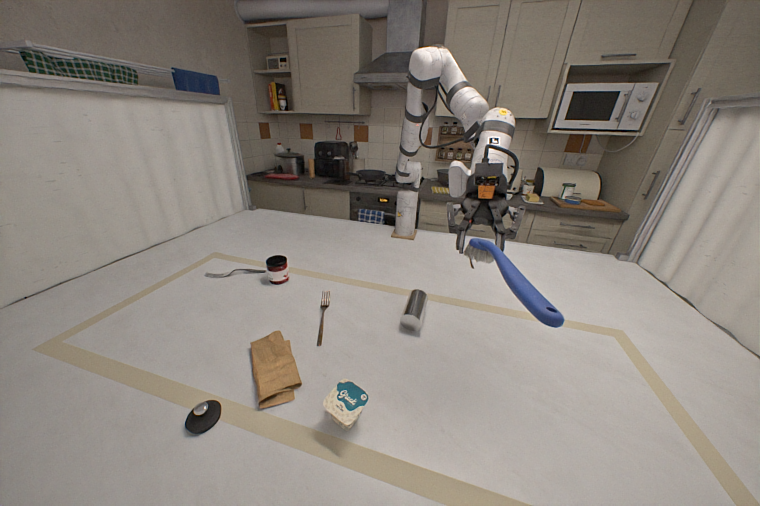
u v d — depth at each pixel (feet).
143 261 3.090
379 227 4.276
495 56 5.591
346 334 2.114
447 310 2.418
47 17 3.786
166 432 1.426
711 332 2.241
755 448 1.428
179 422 1.475
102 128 2.790
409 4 5.902
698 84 4.281
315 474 1.274
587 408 1.607
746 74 4.099
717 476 1.307
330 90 6.950
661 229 3.065
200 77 4.891
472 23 5.508
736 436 1.481
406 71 5.805
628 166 5.485
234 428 1.453
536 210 5.689
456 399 1.639
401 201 3.685
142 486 1.216
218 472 1.271
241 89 7.234
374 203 6.929
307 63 6.853
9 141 2.222
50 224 2.523
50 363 1.801
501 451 1.384
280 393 1.623
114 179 2.957
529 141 6.891
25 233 2.386
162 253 3.282
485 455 1.365
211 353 1.911
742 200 2.302
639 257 3.366
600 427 1.507
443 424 1.501
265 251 3.401
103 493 1.190
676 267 2.842
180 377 1.729
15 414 1.492
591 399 1.661
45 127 2.399
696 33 4.319
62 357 1.847
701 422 1.548
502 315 2.374
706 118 2.661
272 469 1.288
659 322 2.341
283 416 1.519
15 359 1.823
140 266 2.986
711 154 2.636
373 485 1.241
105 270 2.891
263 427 1.461
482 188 1.486
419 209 6.661
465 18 5.510
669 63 4.711
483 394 1.674
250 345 1.987
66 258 2.665
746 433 1.497
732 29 3.963
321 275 2.908
